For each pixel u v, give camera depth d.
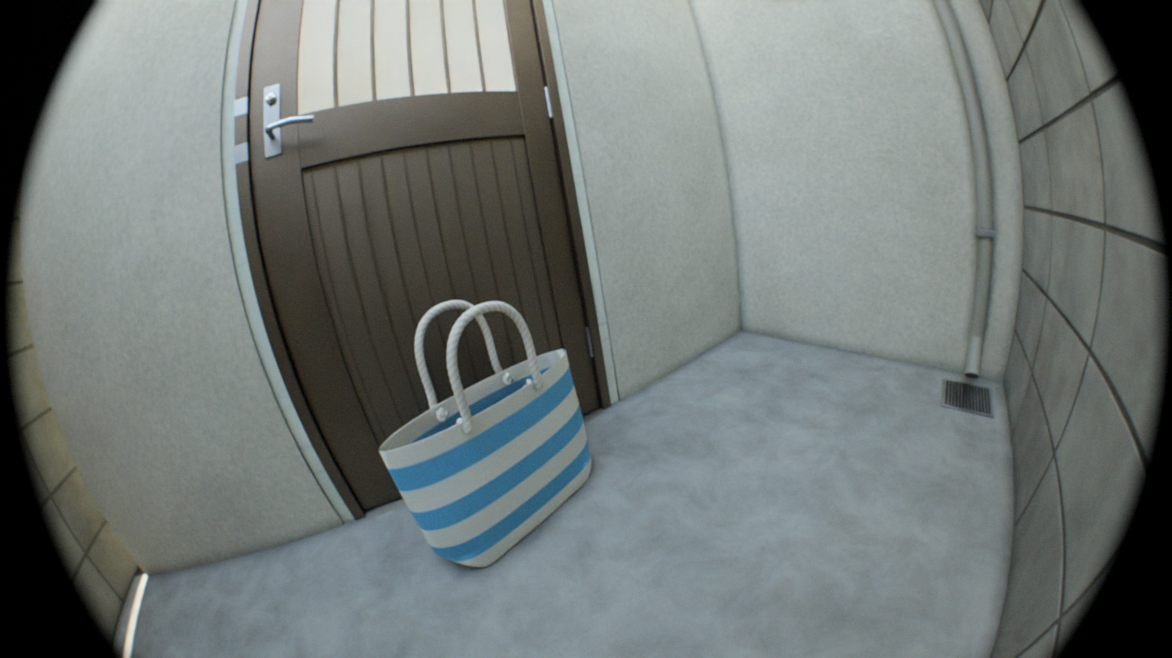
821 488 0.616
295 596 0.434
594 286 1.095
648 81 1.105
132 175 0.275
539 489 0.698
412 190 0.766
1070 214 0.185
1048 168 0.246
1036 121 0.245
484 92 0.810
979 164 0.529
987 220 0.558
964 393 0.667
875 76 0.752
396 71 0.678
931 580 0.285
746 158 1.325
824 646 0.288
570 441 0.782
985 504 0.335
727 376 1.225
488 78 0.823
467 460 0.573
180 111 0.331
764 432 0.871
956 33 0.399
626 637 0.413
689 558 0.552
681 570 0.529
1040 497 0.181
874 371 0.981
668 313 1.289
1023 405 0.387
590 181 1.023
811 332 1.306
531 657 0.388
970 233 0.658
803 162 1.123
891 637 0.238
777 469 0.722
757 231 1.401
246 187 0.499
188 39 0.269
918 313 0.892
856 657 0.241
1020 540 0.187
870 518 0.484
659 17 1.100
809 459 0.716
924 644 0.188
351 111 0.626
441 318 0.855
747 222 1.429
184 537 0.375
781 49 0.991
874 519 0.477
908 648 0.201
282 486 0.597
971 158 0.577
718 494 0.701
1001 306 0.600
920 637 0.204
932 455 0.545
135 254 0.321
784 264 1.337
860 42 0.733
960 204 0.664
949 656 0.136
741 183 1.389
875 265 1.003
